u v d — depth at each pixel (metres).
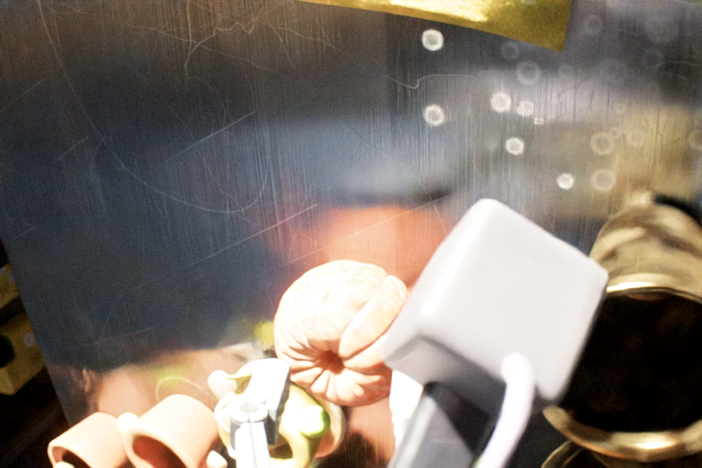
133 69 0.308
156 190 0.332
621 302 0.247
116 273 0.372
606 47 0.220
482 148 0.254
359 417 0.339
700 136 0.218
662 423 0.195
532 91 0.238
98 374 0.427
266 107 0.286
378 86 0.261
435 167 0.265
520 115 0.243
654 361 0.220
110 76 0.315
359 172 0.280
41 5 0.317
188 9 0.282
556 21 0.223
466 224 0.095
